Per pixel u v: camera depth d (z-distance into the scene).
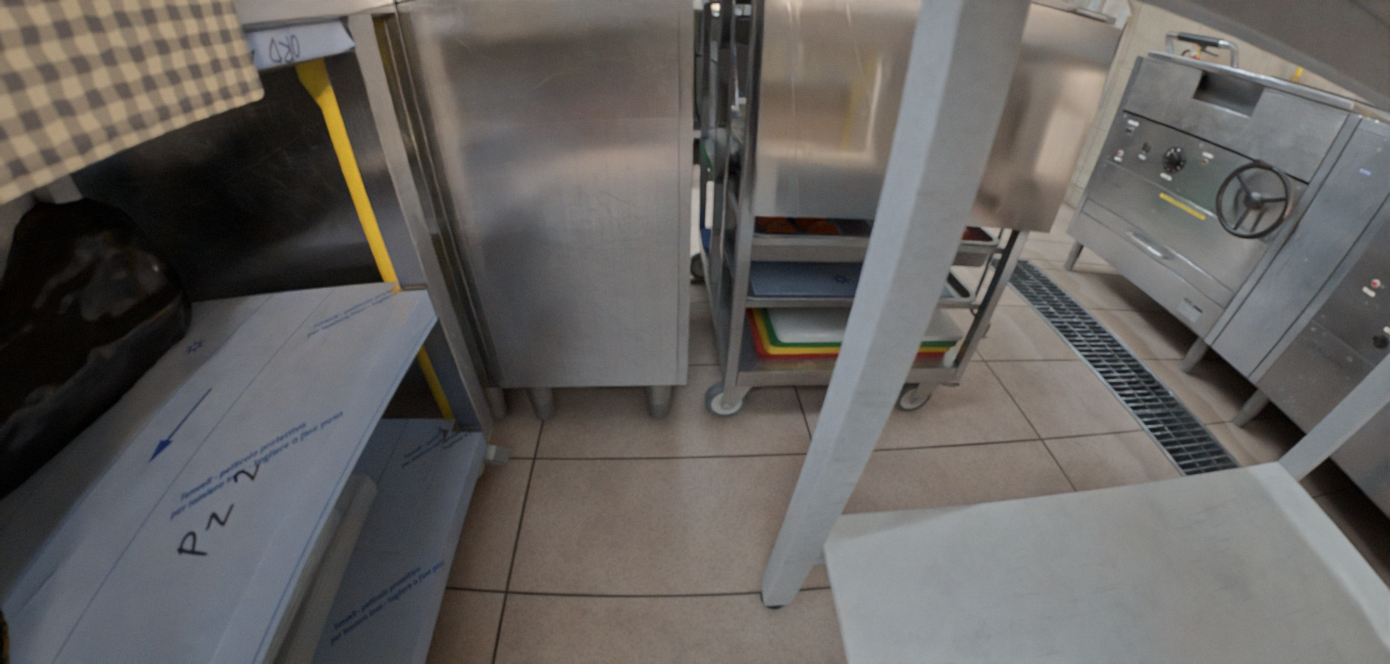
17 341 0.359
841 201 0.636
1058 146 0.551
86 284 0.429
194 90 0.233
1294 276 0.729
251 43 0.292
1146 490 0.577
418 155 0.624
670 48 0.535
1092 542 0.526
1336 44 0.144
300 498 0.375
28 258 0.372
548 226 0.710
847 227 0.883
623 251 0.741
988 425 1.013
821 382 0.947
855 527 0.588
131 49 0.181
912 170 0.263
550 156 0.634
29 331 0.373
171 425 0.438
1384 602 0.337
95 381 0.440
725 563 0.799
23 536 0.305
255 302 0.655
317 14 0.350
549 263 0.755
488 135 0.610
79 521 0.328
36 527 0.316
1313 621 0.360
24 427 0.356
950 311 1.393
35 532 0.311
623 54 0.541
